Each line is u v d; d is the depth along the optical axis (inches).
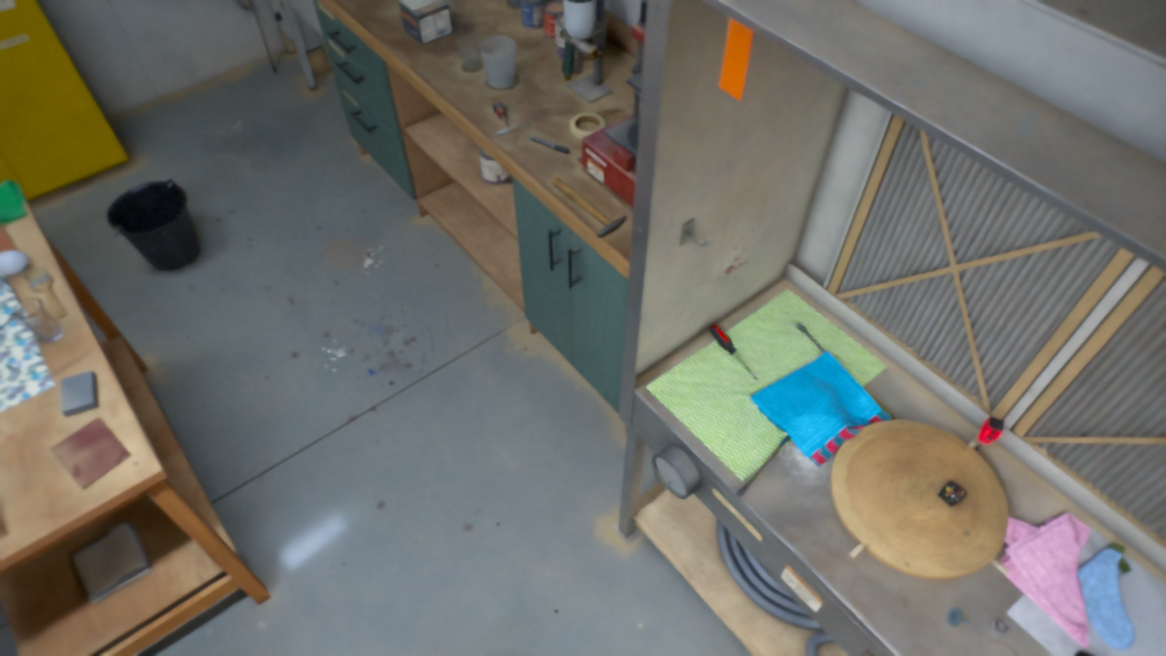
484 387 113.39
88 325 77.64
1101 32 30.71
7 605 85.35
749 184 63.58
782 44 37.33
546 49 104.61
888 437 66.98
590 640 91.11
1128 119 31.48
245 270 128.03
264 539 99.11
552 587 95.04
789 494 65.74
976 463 65.36
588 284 92.20
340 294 124.68
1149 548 61.26
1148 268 51.54
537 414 110.47
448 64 102.58
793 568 64.11
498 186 112.43
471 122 94.96
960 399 69.61
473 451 106.83
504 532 99.50
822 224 74.15
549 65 102.30
